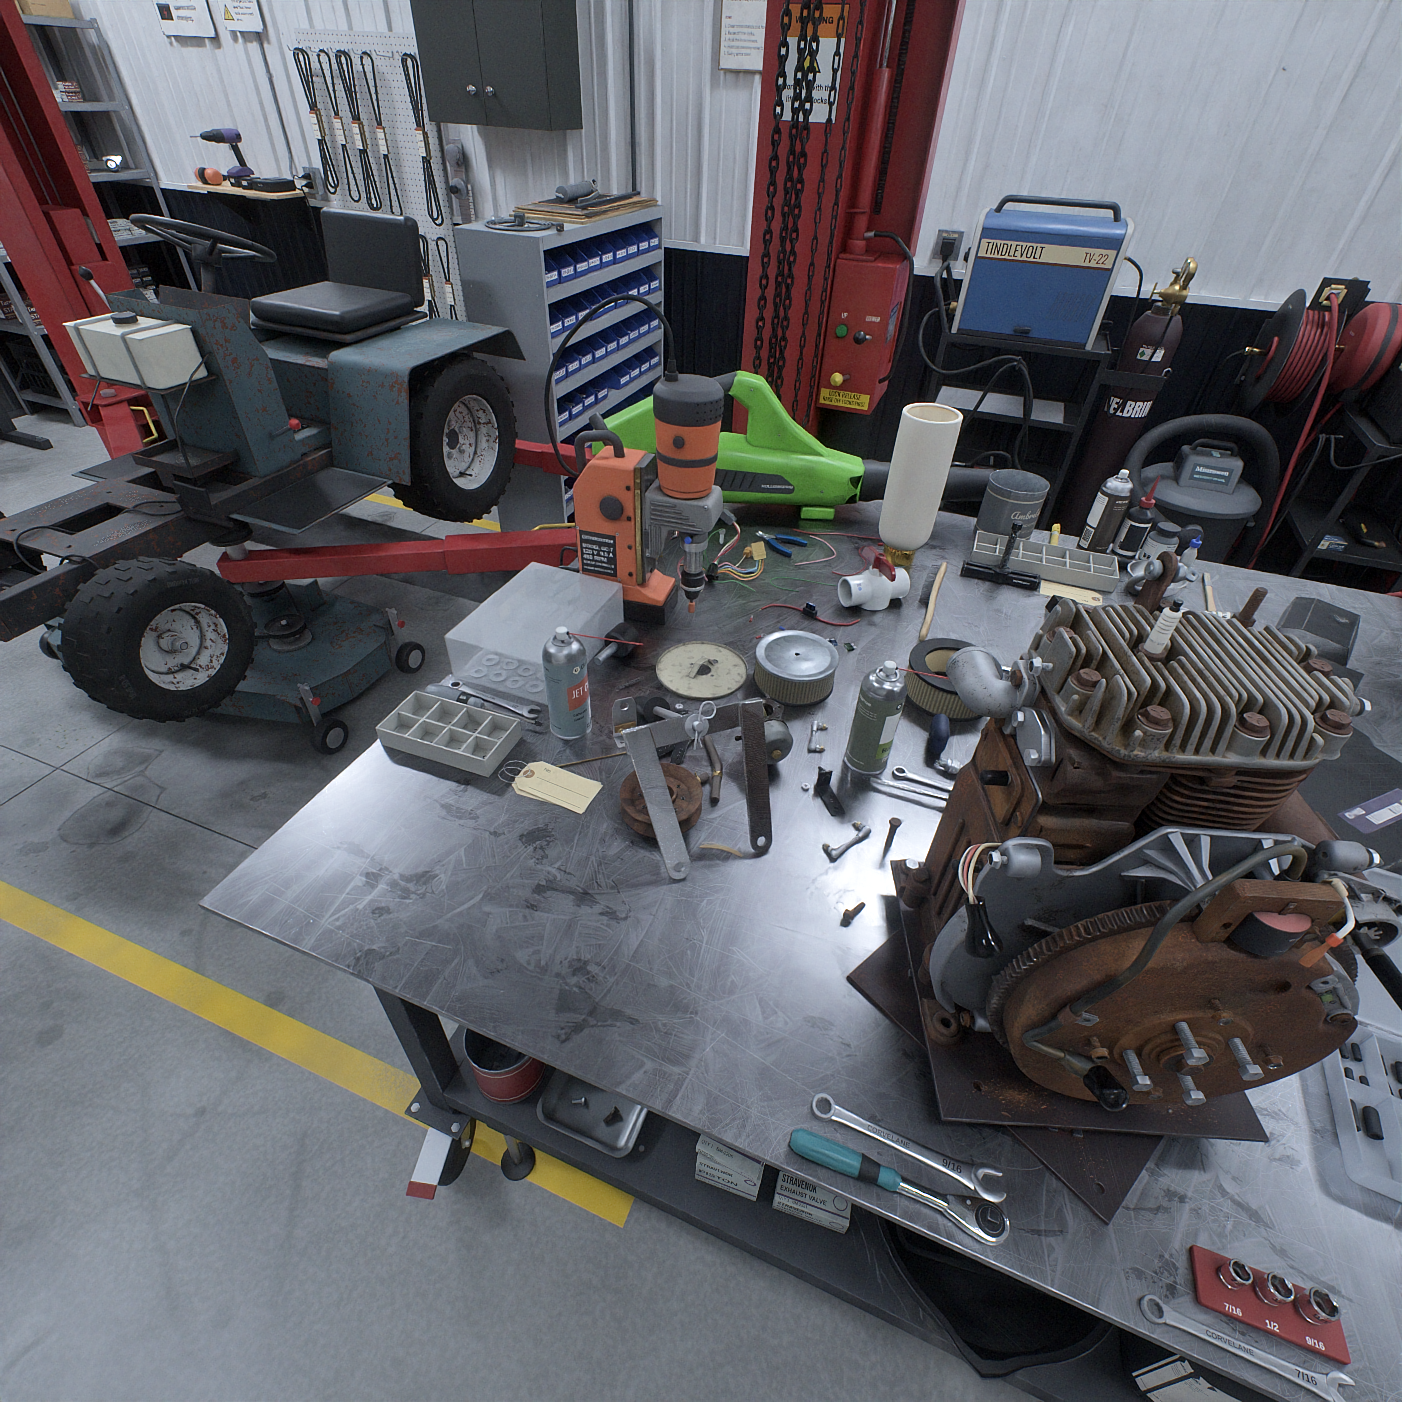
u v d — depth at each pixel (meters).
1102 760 0.547
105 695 1.669
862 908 0.917
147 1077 1.585
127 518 1.948
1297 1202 0.690
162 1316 1.288
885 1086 0.754
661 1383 1.242
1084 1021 0.579
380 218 2.448
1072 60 2.667
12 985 1.731
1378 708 1.263
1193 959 0.532
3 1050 1.619
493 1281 1.337
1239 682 0.540
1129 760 0.525
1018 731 0.614
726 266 3.494
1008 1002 0.634
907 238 1.952
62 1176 1.443
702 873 0.949
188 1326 1.279
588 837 0.988
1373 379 2.622
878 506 1.813
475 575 3.203
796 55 1.661
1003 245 2.687
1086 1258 0.650
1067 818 0.596
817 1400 1.233
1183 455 2.749
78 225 2.953
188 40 3.827
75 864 1.993
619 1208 1.428
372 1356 1.256
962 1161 0.704
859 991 0.832
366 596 3.053
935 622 1.422
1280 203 2.687
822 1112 0.733
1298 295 2.620
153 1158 1.470
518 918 0.889
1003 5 2.637
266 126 3.926
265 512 2.110
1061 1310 1.100
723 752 1.123
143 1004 1.706
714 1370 1.256
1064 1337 1.061
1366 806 0.910
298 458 2.287
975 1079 0.724
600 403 3.322
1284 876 0.514
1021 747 0.607
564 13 3.047
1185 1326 0.613
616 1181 1.222
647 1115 1.286
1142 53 2.594
